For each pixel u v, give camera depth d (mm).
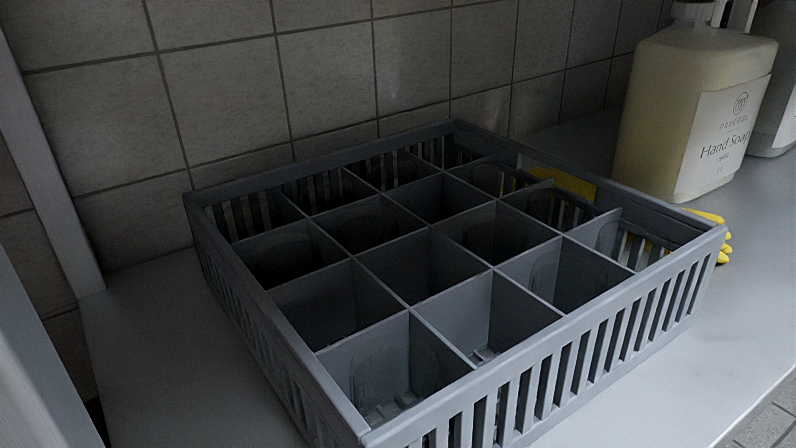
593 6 1011
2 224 594
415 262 552
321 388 338
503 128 1009
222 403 478
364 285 491
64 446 92
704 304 573
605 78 1129
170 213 701
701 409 455
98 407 730
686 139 709
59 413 95
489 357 504
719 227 484
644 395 470
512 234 582
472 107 938
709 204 761
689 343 523
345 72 763
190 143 677
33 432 86
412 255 545
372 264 517
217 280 565
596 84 1119
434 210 674
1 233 597
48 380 96
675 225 520
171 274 656
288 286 468
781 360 500
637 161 776
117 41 584
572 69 1054
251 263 548
